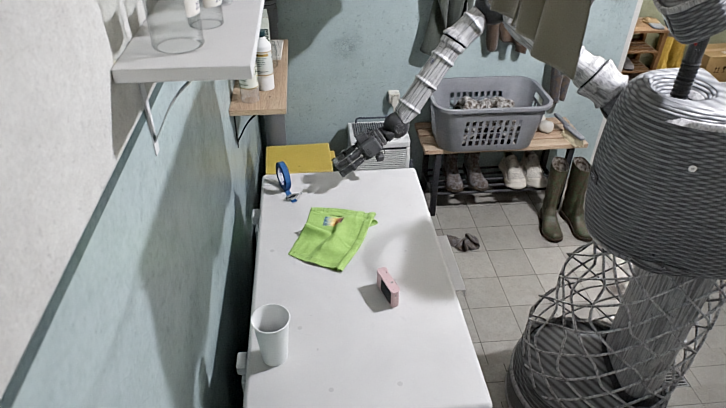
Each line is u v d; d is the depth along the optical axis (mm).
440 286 1531
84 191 679
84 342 657
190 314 1204
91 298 683
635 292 1877
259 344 1274
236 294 1893
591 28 2945
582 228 3017
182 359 1116
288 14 2756
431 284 1537
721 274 1488
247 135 2454
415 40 2895
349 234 1693
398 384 1272
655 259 1532
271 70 2012
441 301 1485
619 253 1584
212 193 1536
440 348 1357
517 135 2892
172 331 1050
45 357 562
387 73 2988
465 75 3037
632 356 1882
